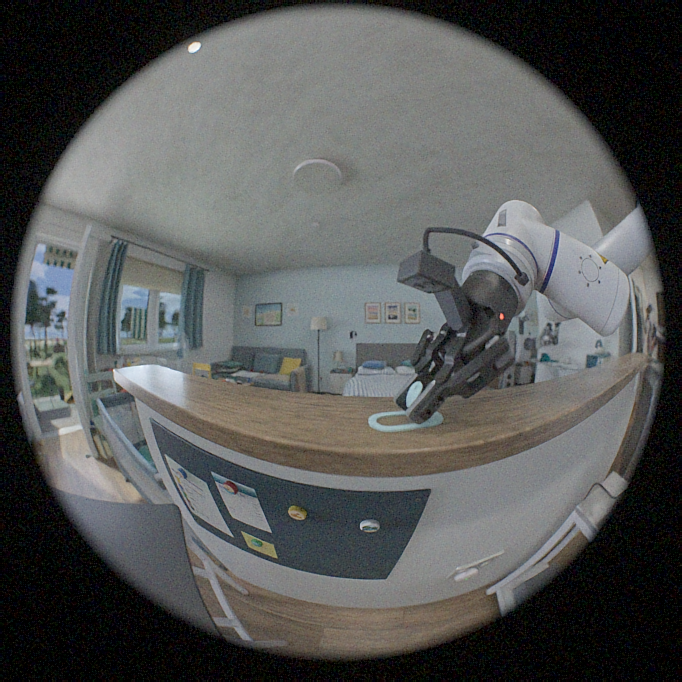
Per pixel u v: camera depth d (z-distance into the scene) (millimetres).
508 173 757
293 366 3508
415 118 604
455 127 569
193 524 246
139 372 242
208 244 2340
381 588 150
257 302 4050
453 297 150
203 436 147
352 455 122
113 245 1045
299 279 3885
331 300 3767
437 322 3415
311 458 127
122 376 195
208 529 222
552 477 106
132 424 750
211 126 530
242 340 4113
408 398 172
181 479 221
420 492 152
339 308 3739
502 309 133
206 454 201
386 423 165
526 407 132
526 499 116
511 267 129
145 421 249
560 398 114
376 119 676
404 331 3527
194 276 2615
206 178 1044
